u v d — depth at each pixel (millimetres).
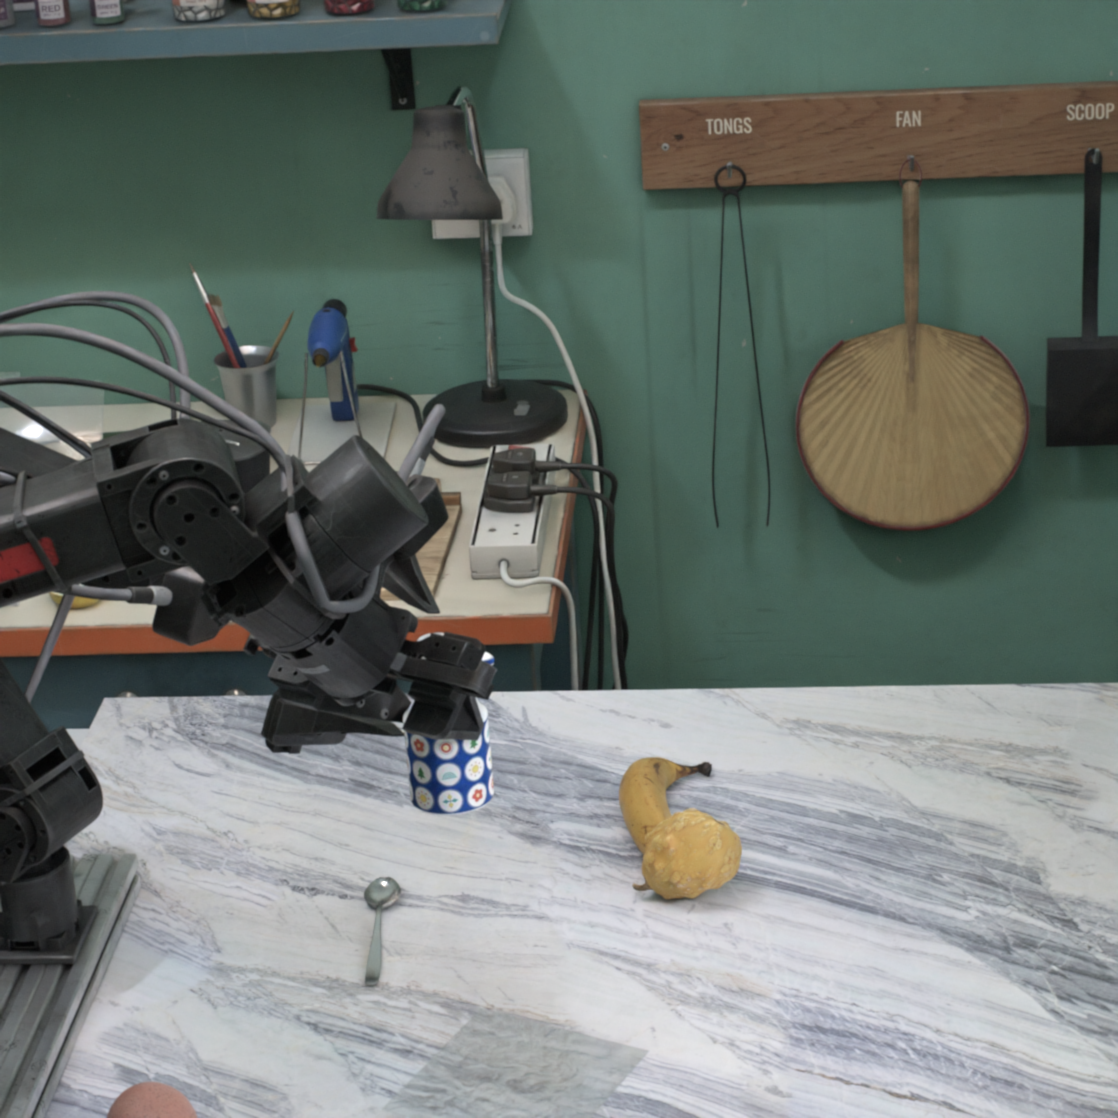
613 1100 1857
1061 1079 1850
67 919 2002
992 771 2231
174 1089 1805
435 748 1658
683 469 3056
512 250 2966
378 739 2340
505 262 2972
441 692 1580
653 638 3141
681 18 2855
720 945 2022
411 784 1681
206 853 2185
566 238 2957
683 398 3023
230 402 2952
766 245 2947
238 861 2171
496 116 2908
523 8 2860
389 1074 1899
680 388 3018
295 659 1555
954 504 2998
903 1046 1894
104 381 3056
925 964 1984
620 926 2053
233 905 2111
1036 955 1986
